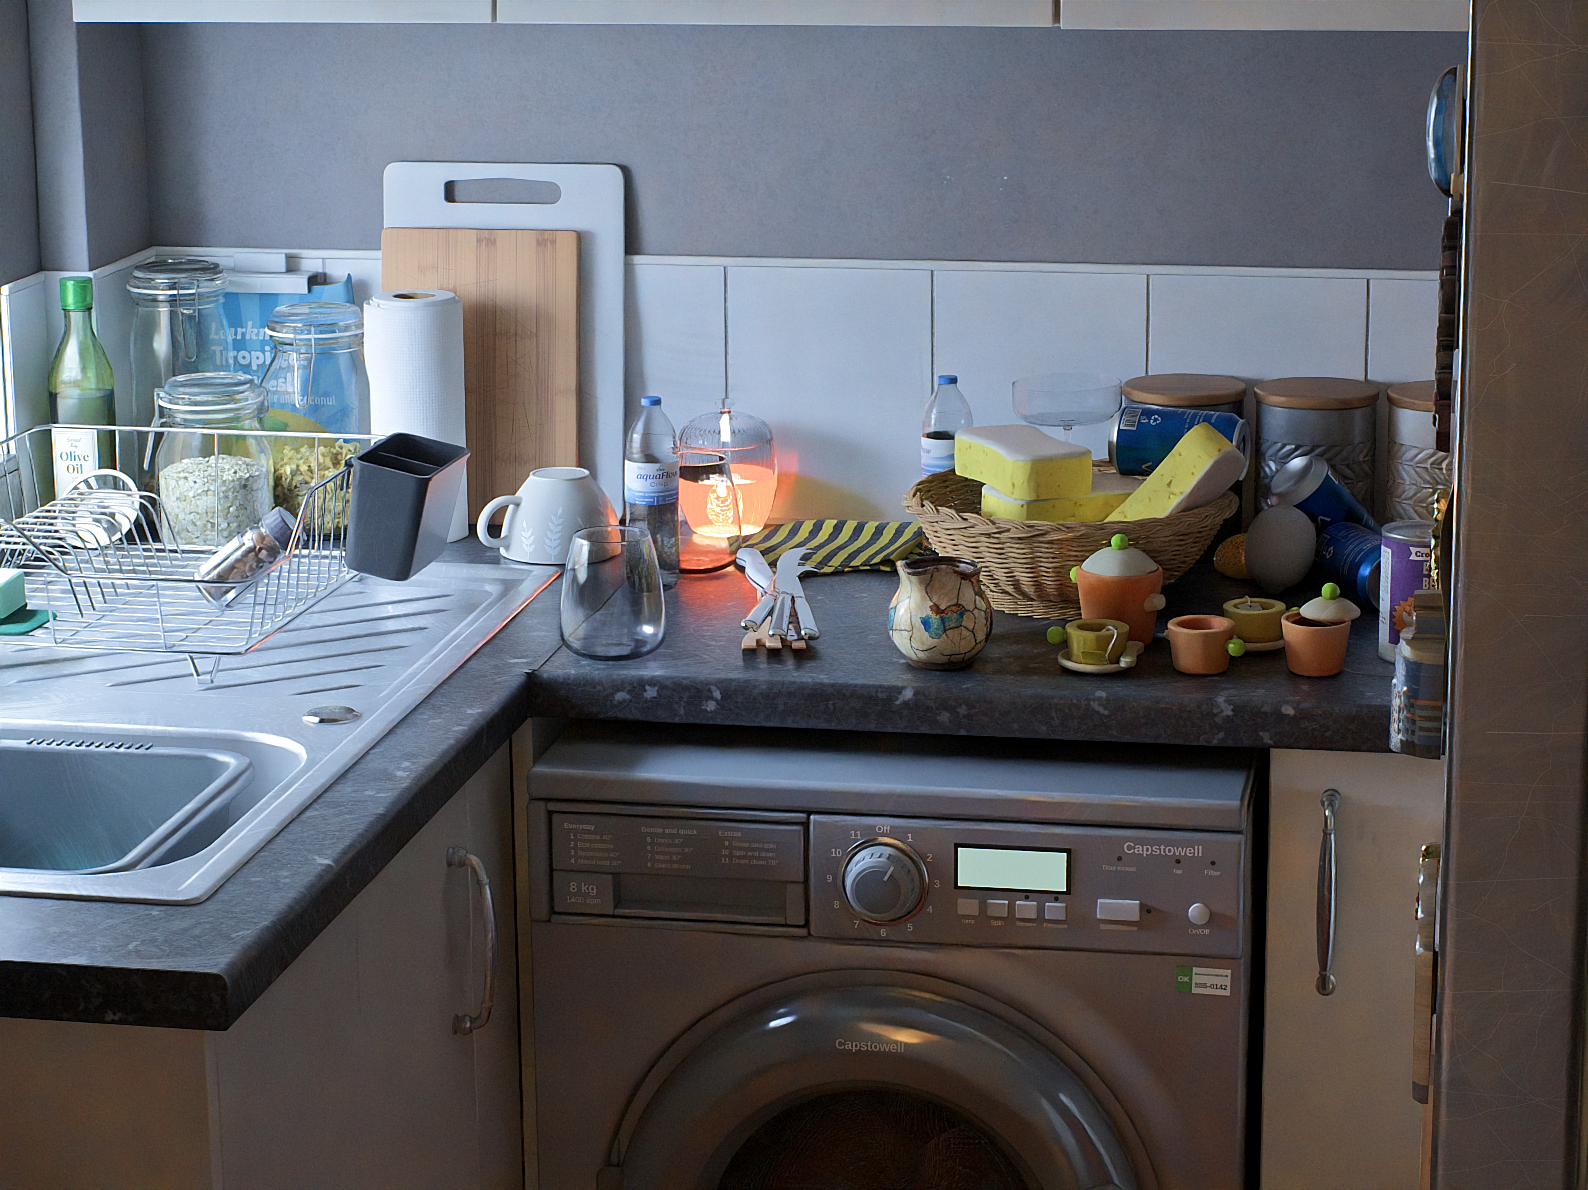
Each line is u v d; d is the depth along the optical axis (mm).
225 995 2346
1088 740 3084
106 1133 2397
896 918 2981
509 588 3372
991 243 3518
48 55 3476
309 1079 2583
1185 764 3012
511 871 3108
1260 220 3463
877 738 3097
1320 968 2986
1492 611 1205
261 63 3615
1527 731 1212
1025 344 3526
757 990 3035
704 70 3532
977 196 3510
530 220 3585
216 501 3439
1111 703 2979
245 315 3635
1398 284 3445
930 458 3405
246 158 3641
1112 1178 2965
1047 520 3230
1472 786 1220
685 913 3017
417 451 3365
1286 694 2976
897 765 3018
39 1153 2410
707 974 3029
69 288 3472
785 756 3047
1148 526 3146
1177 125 3457
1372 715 2940
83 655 3164
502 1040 3098
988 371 3539
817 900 2992
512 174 3582
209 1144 2384
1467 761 1218
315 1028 2593
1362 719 2942
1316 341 3472
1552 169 1167
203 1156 2387
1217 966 2946
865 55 3498
